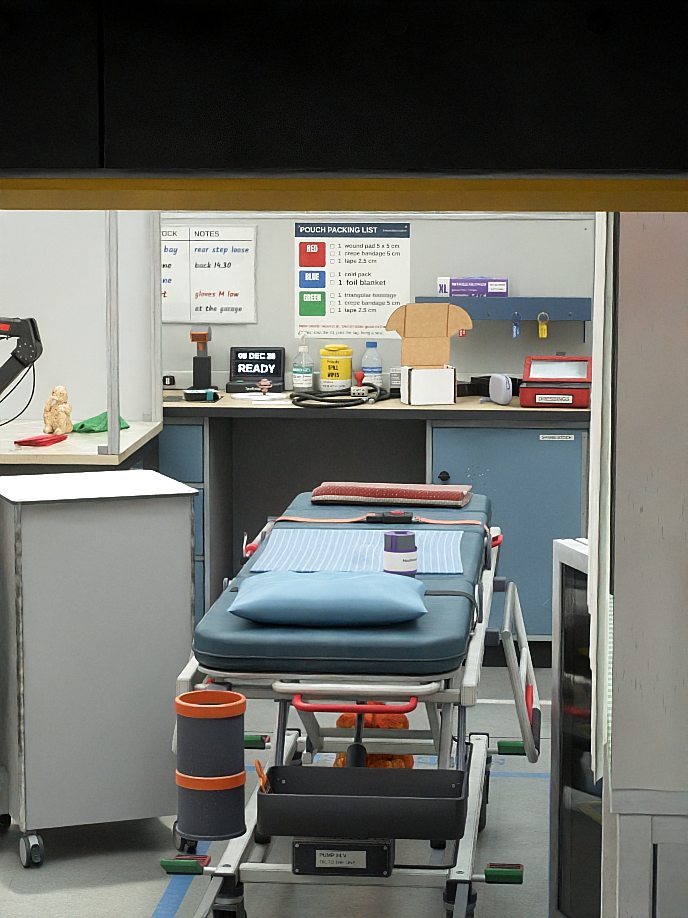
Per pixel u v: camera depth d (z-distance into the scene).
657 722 2.846
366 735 5.600
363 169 2.355
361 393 7.979
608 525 3.040
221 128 2.333
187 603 5.646
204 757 4.187
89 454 6.723
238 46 2.321
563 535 7.657
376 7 2.303
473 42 2.299
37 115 2.349
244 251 8.191
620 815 2.889
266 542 5.339
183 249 8.209
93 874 5.526
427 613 4.509
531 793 6.234
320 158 2.329
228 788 4.201
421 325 7.759
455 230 8.124
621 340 2.798
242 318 8.220
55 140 2.351
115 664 5.600
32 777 5.560
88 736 5.597
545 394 7.625
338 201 2.379
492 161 2.314
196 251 8.206
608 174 2.334
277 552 5.177
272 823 4.098
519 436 7.631
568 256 8.100
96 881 5.473
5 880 5.480
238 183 2.366
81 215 7.516
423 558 5.112
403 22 2.298
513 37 2.295
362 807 4.080
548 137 2.306
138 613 5.605
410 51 2.305
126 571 5.583
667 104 2.292
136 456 7.114
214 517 7.871
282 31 2.315
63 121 2.347
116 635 5.592
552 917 5.117
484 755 5.668
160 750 5.665
